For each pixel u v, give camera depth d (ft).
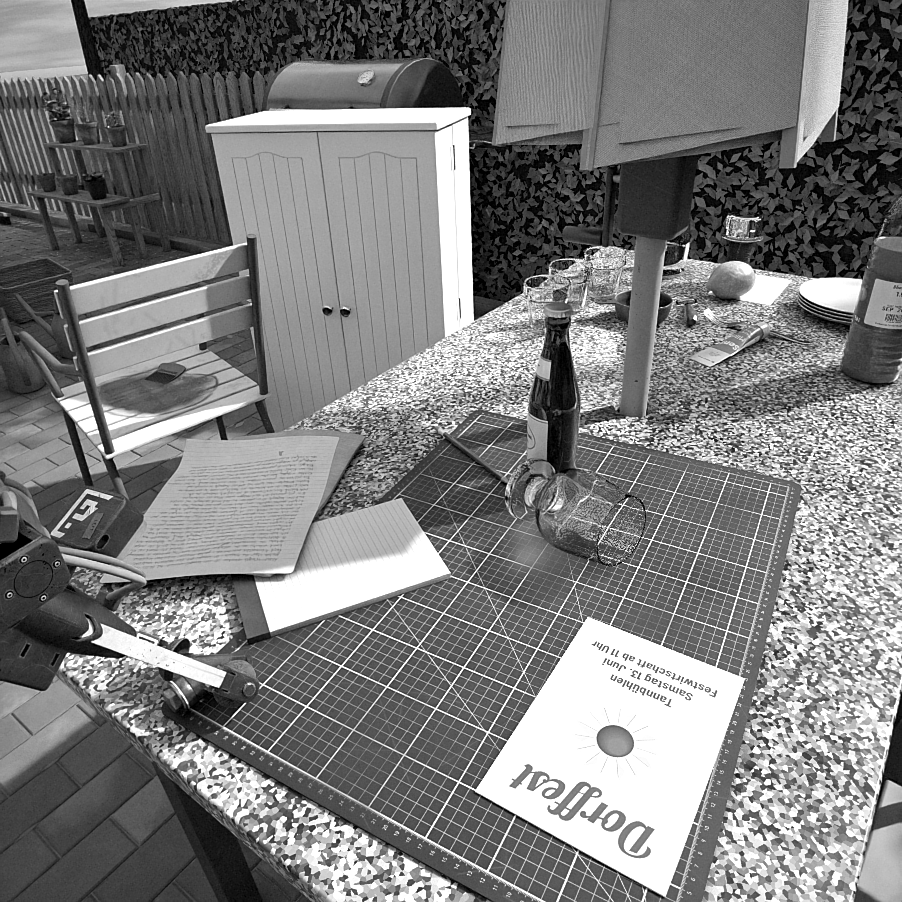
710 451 2.995
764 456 2.944
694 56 2.071
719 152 8.277
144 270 4.584
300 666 2.069
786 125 2.133
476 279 11.346
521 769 1.748
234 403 5.752
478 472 2.914
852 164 7.559
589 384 3.577
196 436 8.200
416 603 2.276
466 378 3.692
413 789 1.721
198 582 2.415
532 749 1.795
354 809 1.681
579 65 2.184
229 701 1.882
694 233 8.936
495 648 2.100
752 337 3.855
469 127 8.730
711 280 4.471
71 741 4.691
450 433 3.195
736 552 2.421
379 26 10.227
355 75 8.229
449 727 1.870
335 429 3.287
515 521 2.623
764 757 1.760
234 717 1.922
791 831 1.594
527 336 4.140
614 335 4.103
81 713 4.891
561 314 2.384
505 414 3.344
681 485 2.775
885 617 2.143
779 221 8.252
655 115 2.154
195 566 2.413
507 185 10.240
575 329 4.203
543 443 2.616
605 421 3.249
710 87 2.103
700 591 2.267
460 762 1.779
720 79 2.091
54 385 5.815
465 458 3.010
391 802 1.693
